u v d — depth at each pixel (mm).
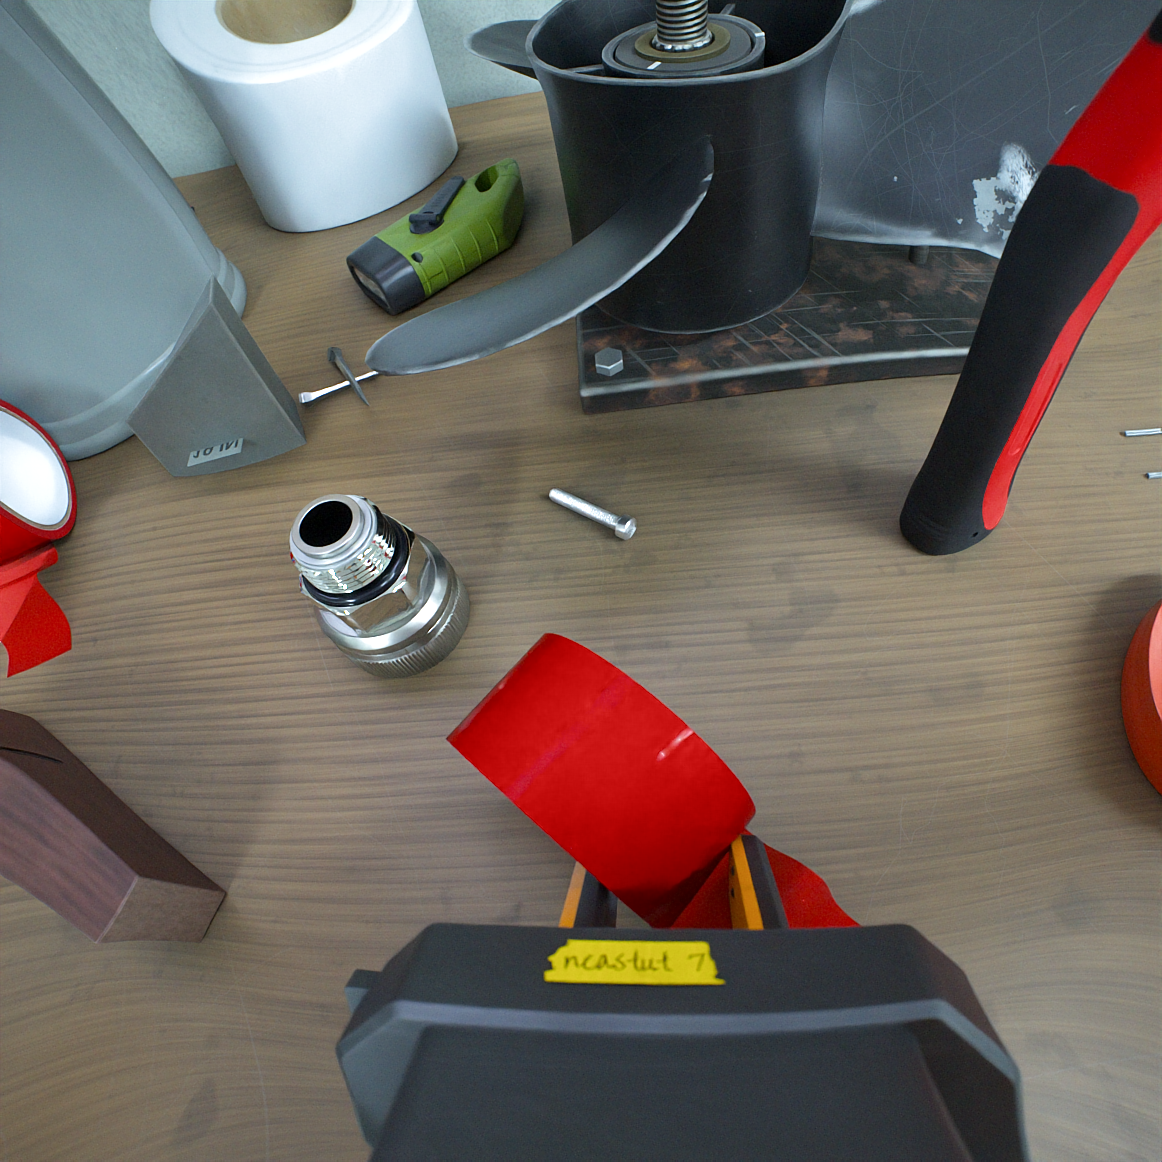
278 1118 197
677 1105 88
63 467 339
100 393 334
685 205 197
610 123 221
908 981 104
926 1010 98
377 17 359
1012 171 243
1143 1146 174
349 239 420
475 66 489
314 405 348
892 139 257
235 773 257
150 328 333
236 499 324
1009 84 246
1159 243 333
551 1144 82
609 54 233
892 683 242
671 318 292
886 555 266
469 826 237
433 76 398
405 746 254
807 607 260
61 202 280
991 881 206
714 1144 80
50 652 298
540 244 387
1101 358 301
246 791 253
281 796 251
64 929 234
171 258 329
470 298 251
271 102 347
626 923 216
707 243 257
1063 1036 182
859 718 237
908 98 254
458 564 290
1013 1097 99
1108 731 221
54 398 325
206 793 255
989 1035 101
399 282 351
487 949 121
